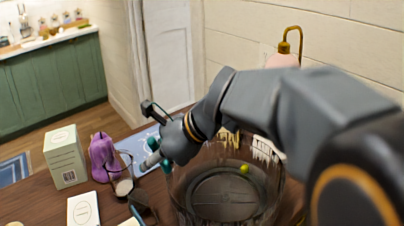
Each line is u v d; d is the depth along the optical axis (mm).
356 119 137
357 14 660
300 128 181
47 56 2620
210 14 1203
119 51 2446
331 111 148
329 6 726
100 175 698
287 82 192
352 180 109
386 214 91
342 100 156
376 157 96
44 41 2546
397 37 585
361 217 103
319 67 203
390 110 143
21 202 635
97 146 676
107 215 612
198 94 1459
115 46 2512
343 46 727
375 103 150
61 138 675
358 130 112
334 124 144
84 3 3211
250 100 264
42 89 2678
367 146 102
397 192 86
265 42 984
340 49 738
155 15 2135
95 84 3109
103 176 700
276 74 235
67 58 2781
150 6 2081
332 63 775
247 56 1087
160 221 598
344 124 137
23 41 2605
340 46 735
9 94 2441
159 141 550
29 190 676
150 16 2111
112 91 3071
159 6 2138
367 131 107
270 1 905
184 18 2317
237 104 292
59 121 2953
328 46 770
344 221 115
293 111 188
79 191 681
